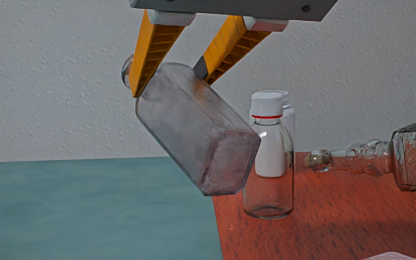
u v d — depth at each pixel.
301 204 0.888
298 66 1.139
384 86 1.149
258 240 0.791
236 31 0.633
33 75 1.125
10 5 1.106
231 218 0.851
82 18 1.113
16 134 1.139
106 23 1.116
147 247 0.788
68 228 0.841
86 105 1.136
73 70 1.126
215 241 0.799
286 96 0.971
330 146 1.162
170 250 0.779
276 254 0.756
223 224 0.835
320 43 1.134
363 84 1.147
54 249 0.787
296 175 0.989
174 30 0.608
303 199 0.904
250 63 1.135
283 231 0.812
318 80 1.144
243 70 1.136
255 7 0.594
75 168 1.049
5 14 1.108
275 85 1.142
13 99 1.129
